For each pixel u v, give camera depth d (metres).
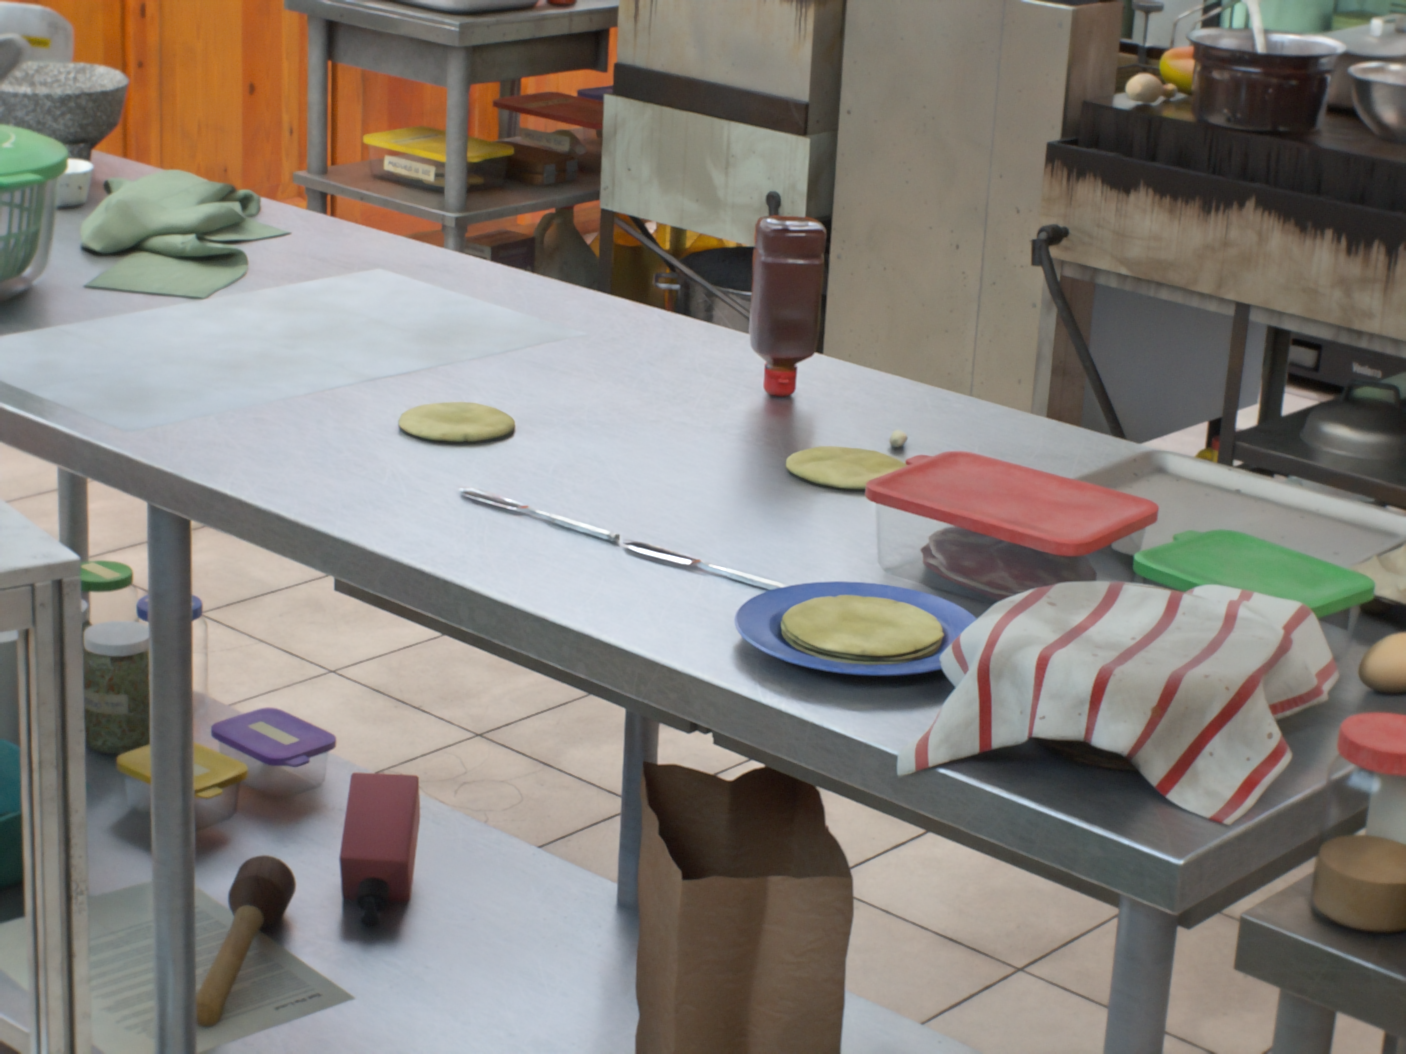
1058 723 1.868
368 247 3.219
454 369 2.761
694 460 2.523
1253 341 5.079
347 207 6.519
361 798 3.159
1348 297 4.078
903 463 2.518
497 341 2.866
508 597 2.169
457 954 3.044
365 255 3.183
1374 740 1.718
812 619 2.099
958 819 1.901
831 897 2.479
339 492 2.387
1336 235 4.069
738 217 4.891
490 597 2.175
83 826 2.305
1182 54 4.420
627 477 2.466
